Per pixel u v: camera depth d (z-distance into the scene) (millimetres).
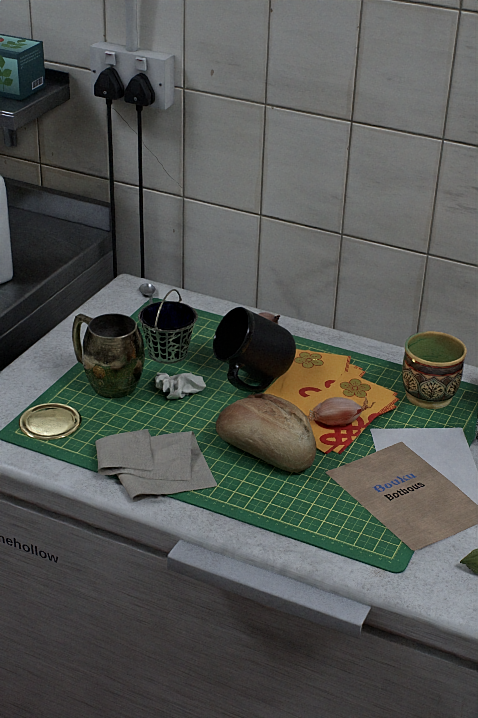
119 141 2096
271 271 2087
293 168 1966
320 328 1903
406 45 1776
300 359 1801
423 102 1807
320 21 1818
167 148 2058
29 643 1748
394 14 1761
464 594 1392
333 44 1827
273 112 1931
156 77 1955
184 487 1536
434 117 1811
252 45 1889
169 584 1542
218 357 1716
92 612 1644
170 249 2164
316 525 1484
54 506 1562
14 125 1961
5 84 1995
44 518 1590
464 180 1840
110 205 2134
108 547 1560
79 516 1549
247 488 1543
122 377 1675
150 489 1522
